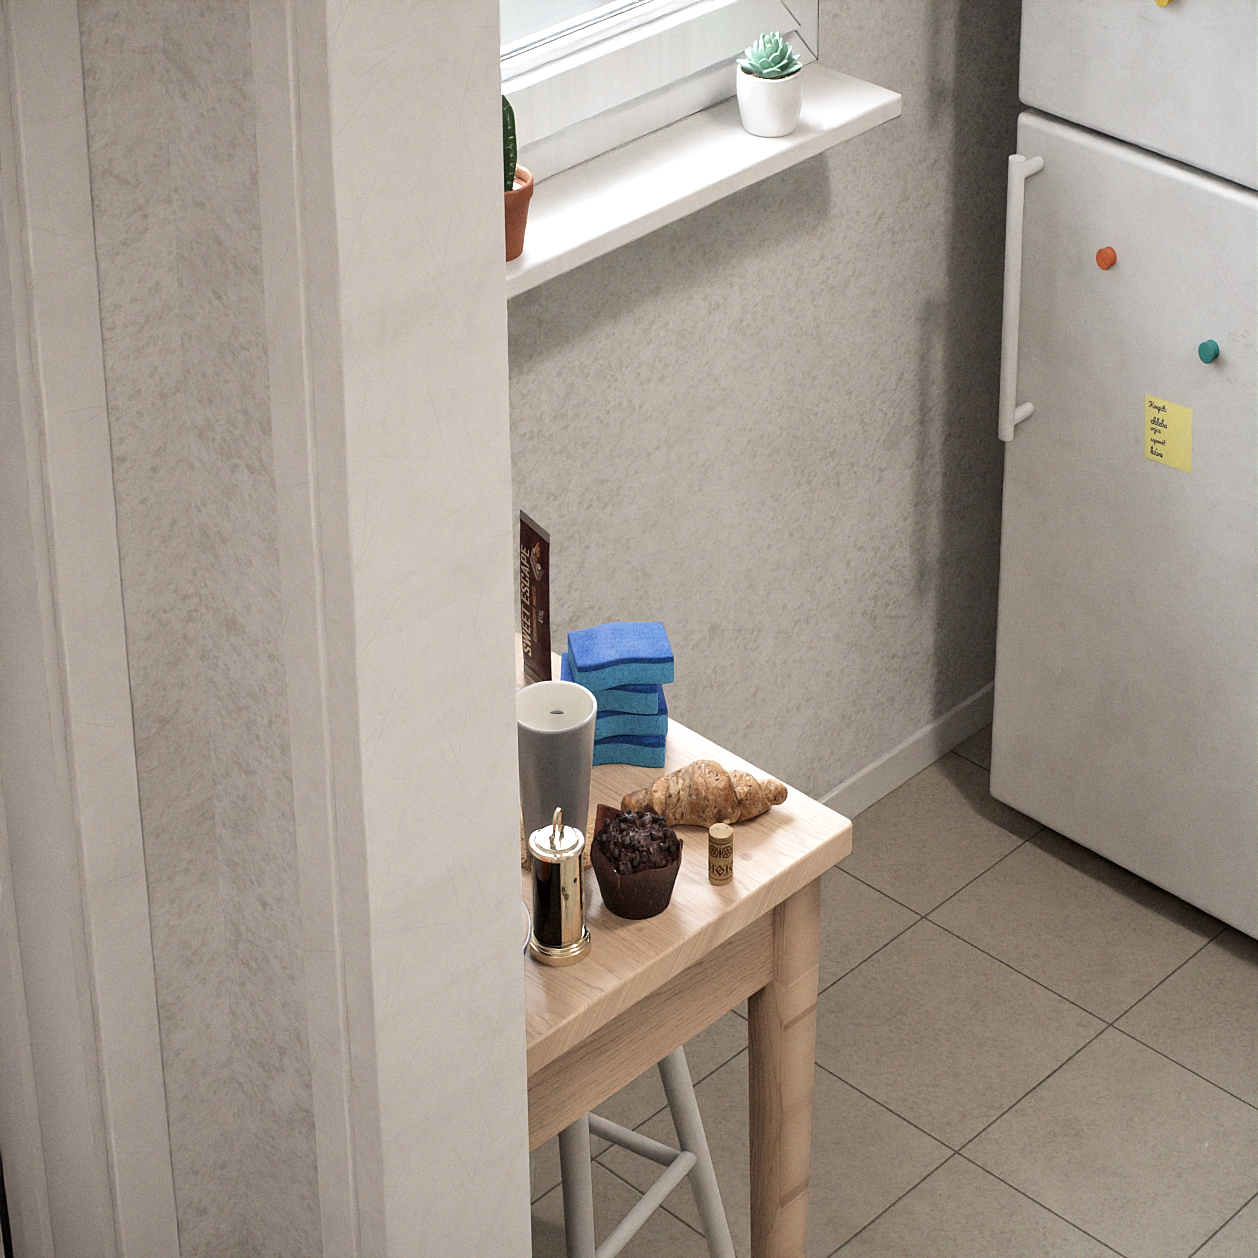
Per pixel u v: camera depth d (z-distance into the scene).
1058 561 4.212
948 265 4.299
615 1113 3.947
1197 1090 3.964
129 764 2.373
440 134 2.166
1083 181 3.982
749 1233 3.756
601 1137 3.656
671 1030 2.983
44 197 2.160
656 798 3.022
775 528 4.173
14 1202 2.616
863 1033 4.075
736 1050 4.050
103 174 2.209
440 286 2.209
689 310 3.914
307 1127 2.514
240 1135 2.599
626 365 3.854
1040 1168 3.845
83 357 2.228
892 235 4.184
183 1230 2.581
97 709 2.333
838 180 4.064
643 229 3.577
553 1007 2.806
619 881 2.887
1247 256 3.825
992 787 4.434
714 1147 3.890
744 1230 3.761
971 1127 3.913
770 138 3.750
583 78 3.621
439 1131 2.475
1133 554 4.109
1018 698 4.344
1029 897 4.320
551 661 3.222
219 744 2.437
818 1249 3.730
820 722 4.377
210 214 2.233
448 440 2.260
